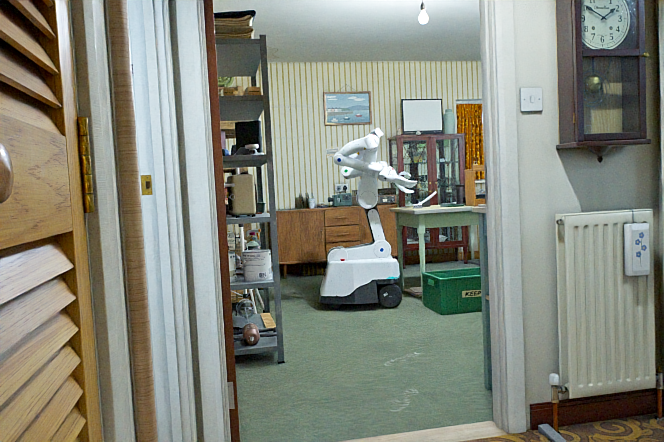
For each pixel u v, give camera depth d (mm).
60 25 556
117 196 808
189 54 1903
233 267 3265
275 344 3264
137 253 748
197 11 1918
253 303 4268
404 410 2478
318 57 6380
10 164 289
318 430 2319
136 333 752
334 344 3572
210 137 1972
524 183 2176
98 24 655
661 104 2224
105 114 663
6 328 391
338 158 4461
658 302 2314
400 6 4692
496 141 2146
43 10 542
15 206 404
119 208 813
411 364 3101
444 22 5231
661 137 2234
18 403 410
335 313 4444
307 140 6630
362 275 4481
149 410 761
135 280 748
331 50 6084
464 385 2743
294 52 6089
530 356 2217
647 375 2208
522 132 2164
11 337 391
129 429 690
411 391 2700
